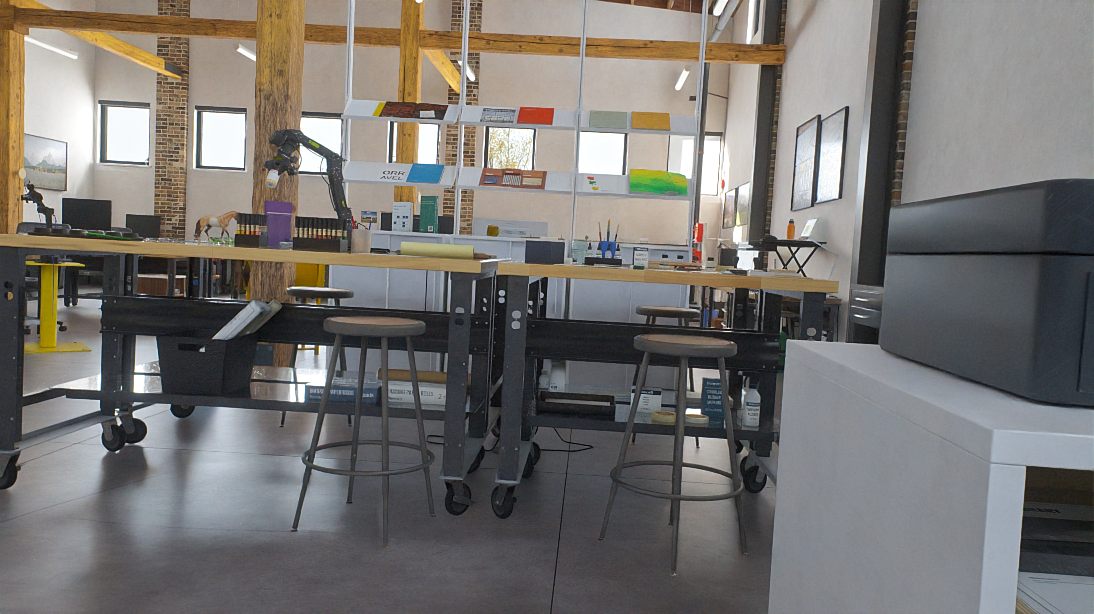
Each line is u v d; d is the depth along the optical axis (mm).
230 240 4289
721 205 14244
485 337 3732
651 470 3999
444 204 14478
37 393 3353
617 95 14338
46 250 3286
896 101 5984
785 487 944
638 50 10062
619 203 14438
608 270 3008
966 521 506
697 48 10028
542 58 14362
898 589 605
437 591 2472
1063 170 3939
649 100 14318
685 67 10839
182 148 14631
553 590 2534
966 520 506
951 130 5186
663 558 2843
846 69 7467
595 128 5820
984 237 654
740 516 2906
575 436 4646
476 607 2377
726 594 2570
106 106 14800
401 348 3739
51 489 3255
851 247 7005
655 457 4263
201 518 3002
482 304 3730
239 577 2504
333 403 3421
